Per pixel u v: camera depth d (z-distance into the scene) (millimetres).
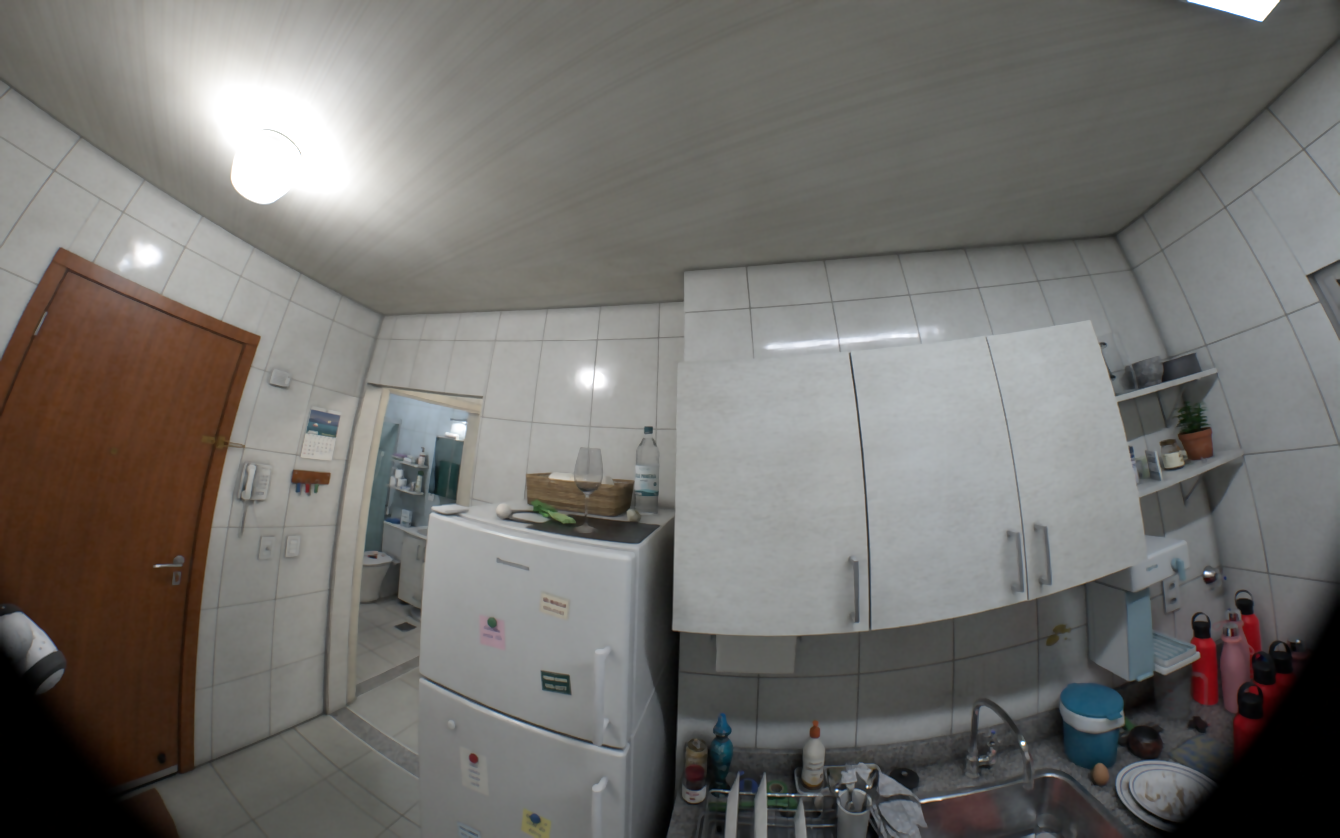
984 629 609
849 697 628
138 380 705
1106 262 952
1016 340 714
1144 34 353
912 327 1096
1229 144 445
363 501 1681
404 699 1260
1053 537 486
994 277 1083
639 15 548
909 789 389
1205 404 545
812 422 776
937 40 518
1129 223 892
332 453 1569
